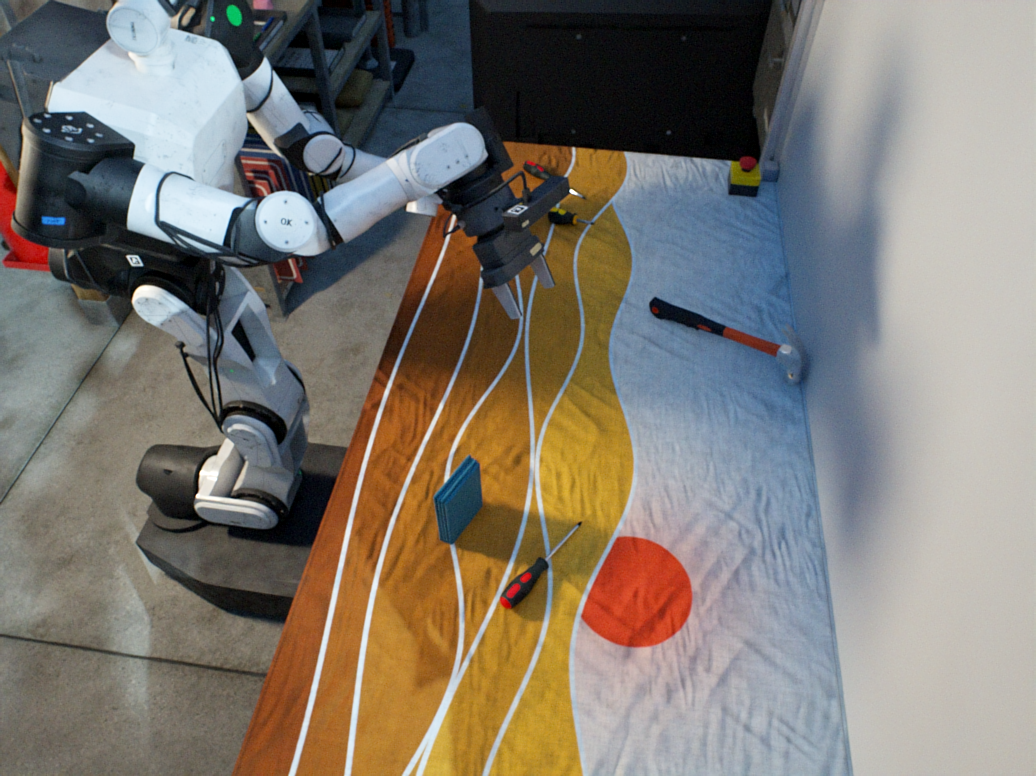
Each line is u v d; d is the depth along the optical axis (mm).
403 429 1395
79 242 987
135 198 954
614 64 2979
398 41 4132
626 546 1242
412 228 3054
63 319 2697
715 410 1432
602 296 1635
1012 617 692
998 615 715
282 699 1076
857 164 1289
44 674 1872
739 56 2954
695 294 1643
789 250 1711
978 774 716
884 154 1162
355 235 1073
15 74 957
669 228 1793
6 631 1943
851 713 1049
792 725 1059
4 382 2500
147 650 1917
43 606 1990
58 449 2324
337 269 2886
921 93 1040
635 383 1474
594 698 1082
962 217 880
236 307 1463
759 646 1134
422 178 1044
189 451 1894
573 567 1217
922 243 987
